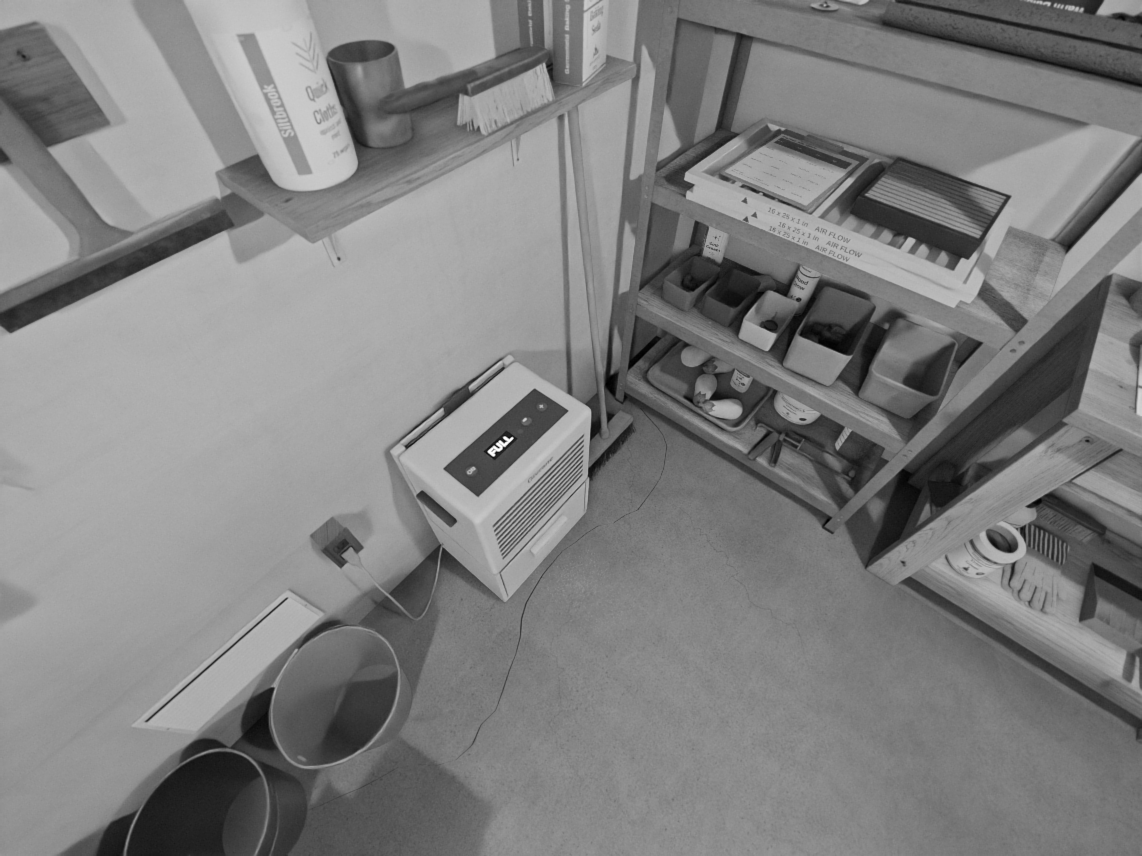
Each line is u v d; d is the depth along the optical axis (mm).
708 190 1139
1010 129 1036
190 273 635
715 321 1490
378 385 1008
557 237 1219
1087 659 1221
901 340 1373
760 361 1395
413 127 662
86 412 624
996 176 1099
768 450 1674
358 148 627
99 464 669
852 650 1417
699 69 1314
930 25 752
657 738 1291
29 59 428
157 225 543
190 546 856
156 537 795
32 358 554
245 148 609
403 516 1343
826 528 1624
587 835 1175
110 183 528
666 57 1009
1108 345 931
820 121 1254
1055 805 1203
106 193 530
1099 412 836
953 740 1286
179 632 938
